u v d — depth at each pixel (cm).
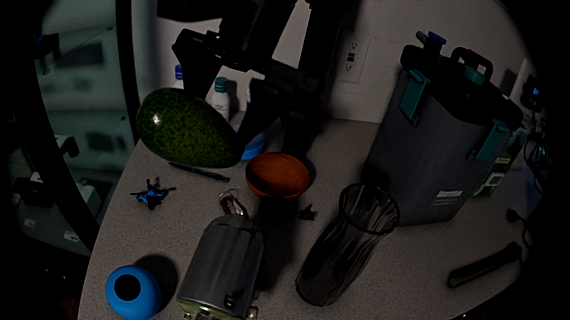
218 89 60.9
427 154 37.5
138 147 55.9
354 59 64.9
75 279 60.9
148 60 60.7
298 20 57.9
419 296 35.7
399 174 45.3
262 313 32.6
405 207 44.1
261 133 66.2
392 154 48.2
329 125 73.6
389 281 38.3
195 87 26.3
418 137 39.9
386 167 50.2
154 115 19.5
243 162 57.0
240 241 25.7
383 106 75.9
